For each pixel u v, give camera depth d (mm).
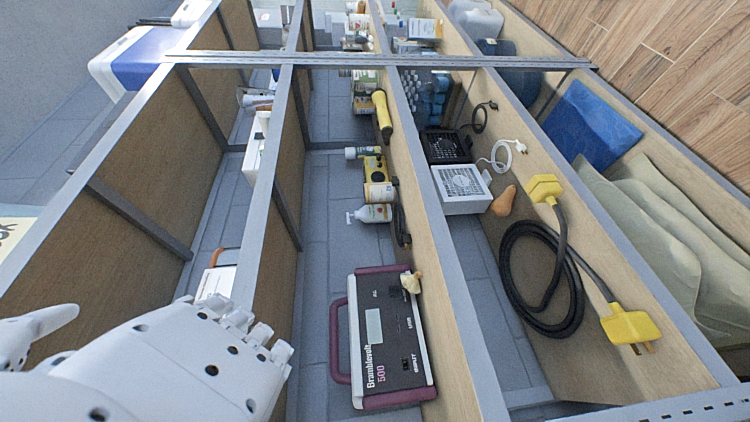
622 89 990
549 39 1233
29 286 459
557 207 654
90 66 953
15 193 1025
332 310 697
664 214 699
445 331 478
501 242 925
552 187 664
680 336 444
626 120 893
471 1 1647
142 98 729
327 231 1023
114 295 622
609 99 955
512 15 1457
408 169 691
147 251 731
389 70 933
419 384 540
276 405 604
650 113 904
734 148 714
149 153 759
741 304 572
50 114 1318
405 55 1009
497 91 925
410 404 712
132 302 672
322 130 1398
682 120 820
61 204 506
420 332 604
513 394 738
